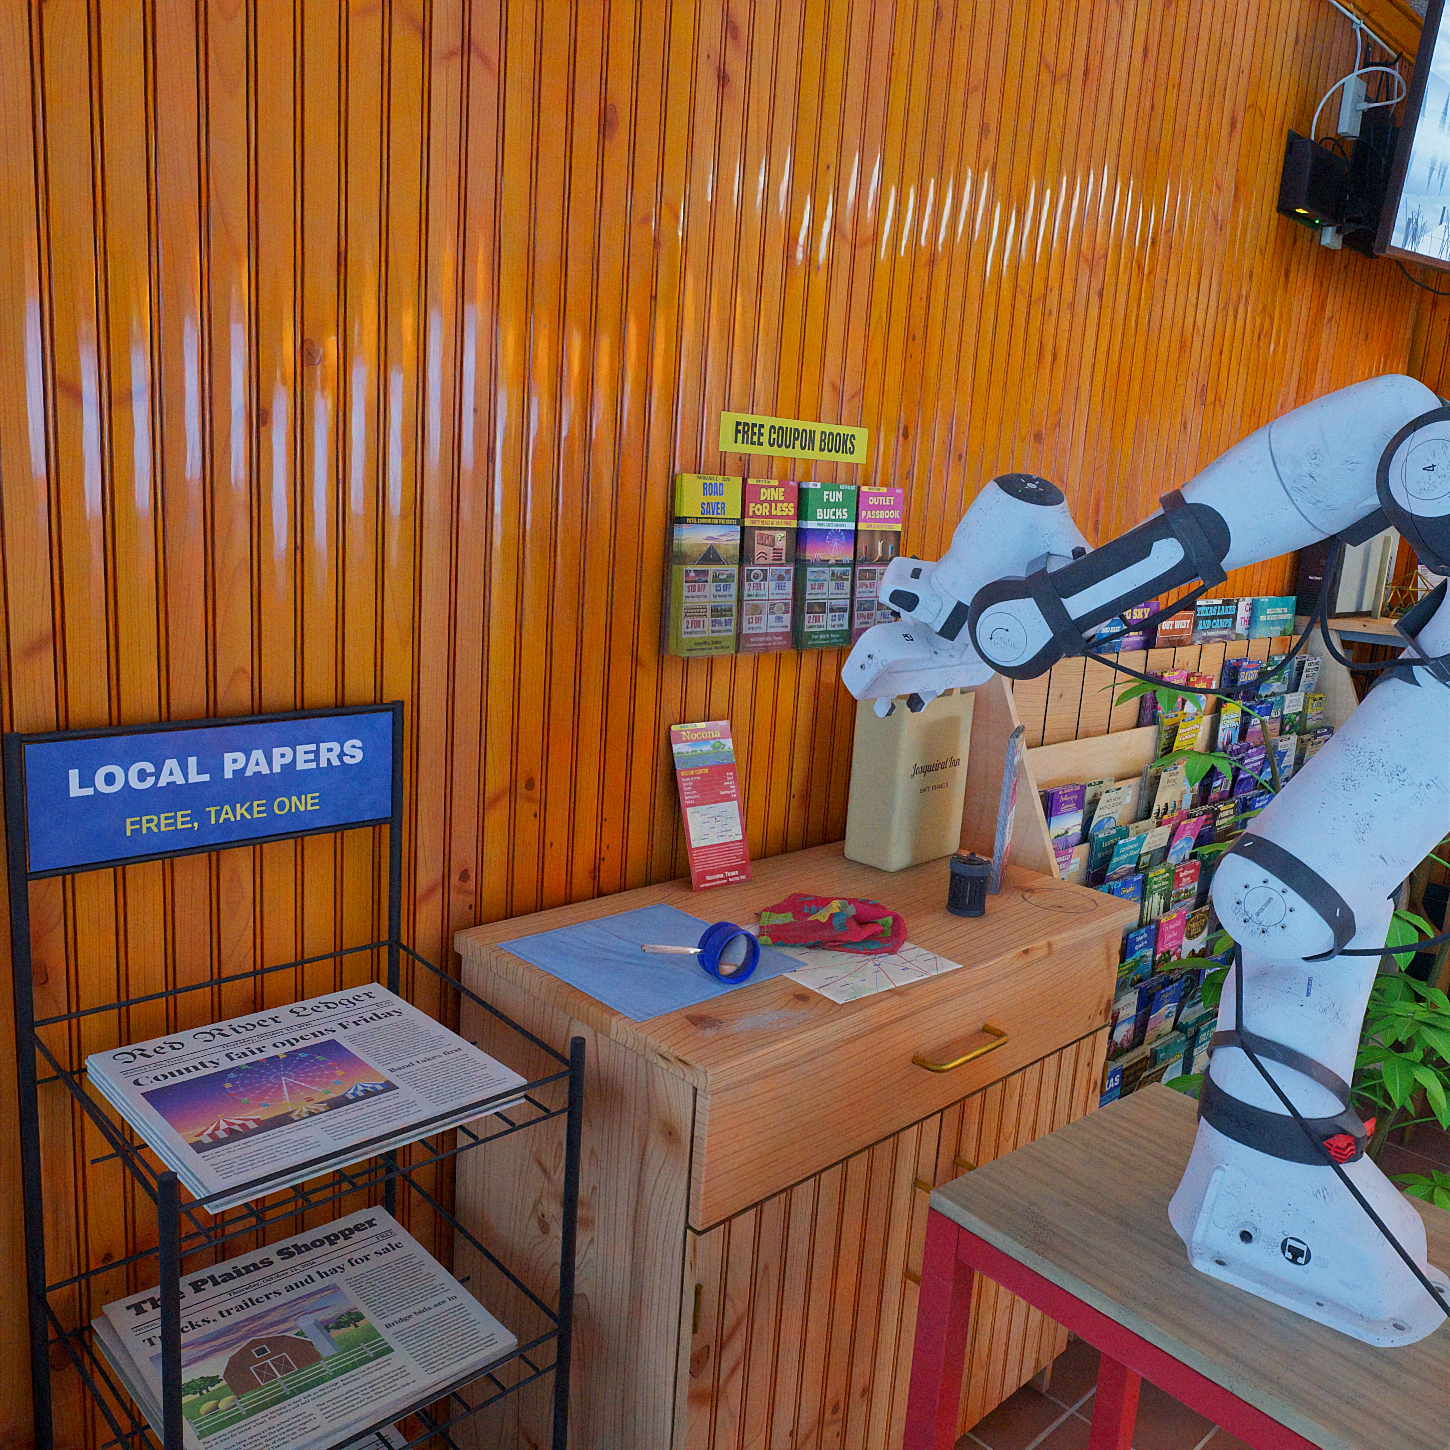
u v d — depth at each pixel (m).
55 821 1.104
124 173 1.077
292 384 1.214
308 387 1.225
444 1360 1.159
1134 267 2.247
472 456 1.368
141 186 1.088
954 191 1.857
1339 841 0.941
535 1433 1.439
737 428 1.637
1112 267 2.196
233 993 1.289
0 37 0.997
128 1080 1.098
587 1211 1.325
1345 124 2.711
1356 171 2.817
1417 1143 2.706
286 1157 0.995
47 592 1.096
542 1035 1.356
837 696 1.888
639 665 1.595
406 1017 1.258
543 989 1.325
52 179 1.040
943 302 1.887
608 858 1.620
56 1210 1.203
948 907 1.626
